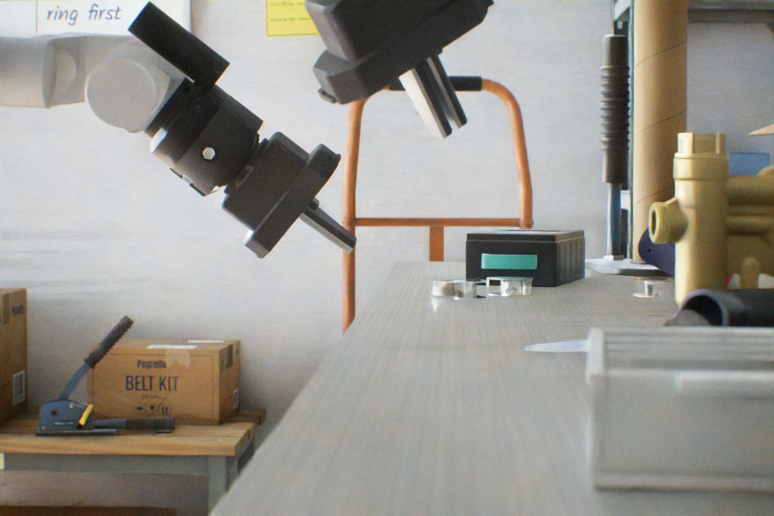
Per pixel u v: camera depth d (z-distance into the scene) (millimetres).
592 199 3335
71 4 3347
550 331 995
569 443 573
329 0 1004
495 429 605
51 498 3410
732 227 1023
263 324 3374
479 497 476
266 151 1483
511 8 3322
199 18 3347
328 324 3369
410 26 1016
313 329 3370
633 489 488
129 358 3145
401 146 3345
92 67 1523
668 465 487
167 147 1469
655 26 1577
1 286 3391
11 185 3379
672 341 587
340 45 1010
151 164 3366
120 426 3029
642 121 1590
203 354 3128
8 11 3353
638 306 1192
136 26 1459
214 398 3129
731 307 883
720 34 3308
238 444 2954
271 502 467
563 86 3326
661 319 1082
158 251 3375
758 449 484
